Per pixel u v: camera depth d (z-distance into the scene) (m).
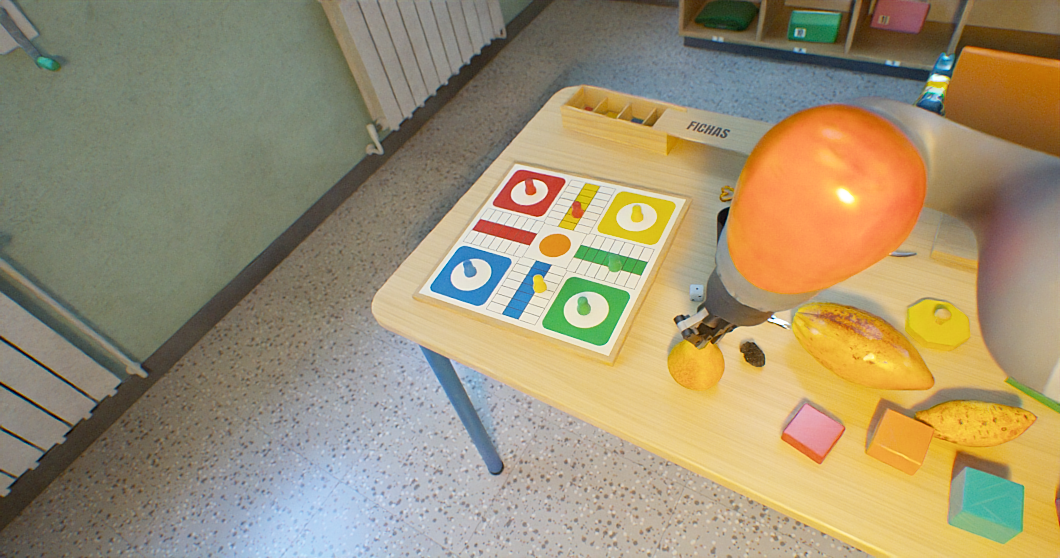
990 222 0.391
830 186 0.389
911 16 2.261
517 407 1.641
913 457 0.679
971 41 2.216
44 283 1.556
